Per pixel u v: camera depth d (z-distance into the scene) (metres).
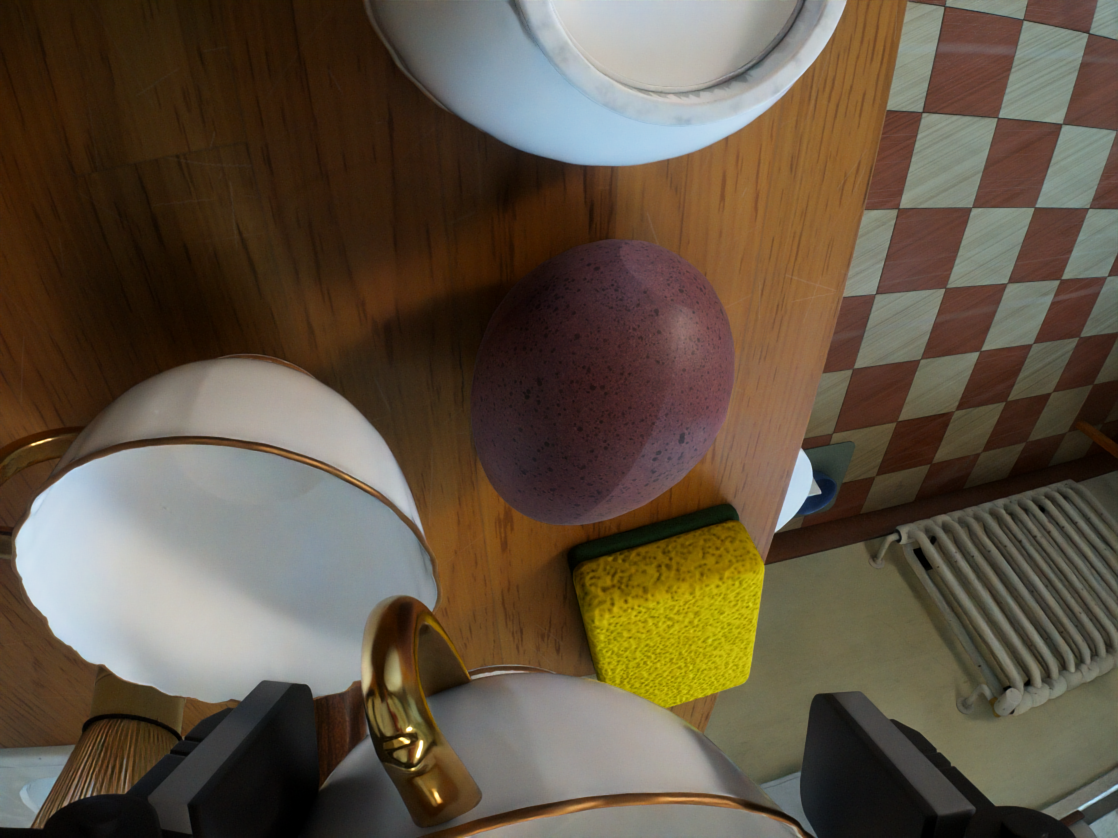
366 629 0.082
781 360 0.213
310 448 0.122
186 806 0.062
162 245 0.143
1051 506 1.747
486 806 0.075
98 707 0.179
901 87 1.091
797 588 1.753
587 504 0.150
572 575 0.250
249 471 0.181
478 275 0.170
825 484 1.768
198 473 0.177
